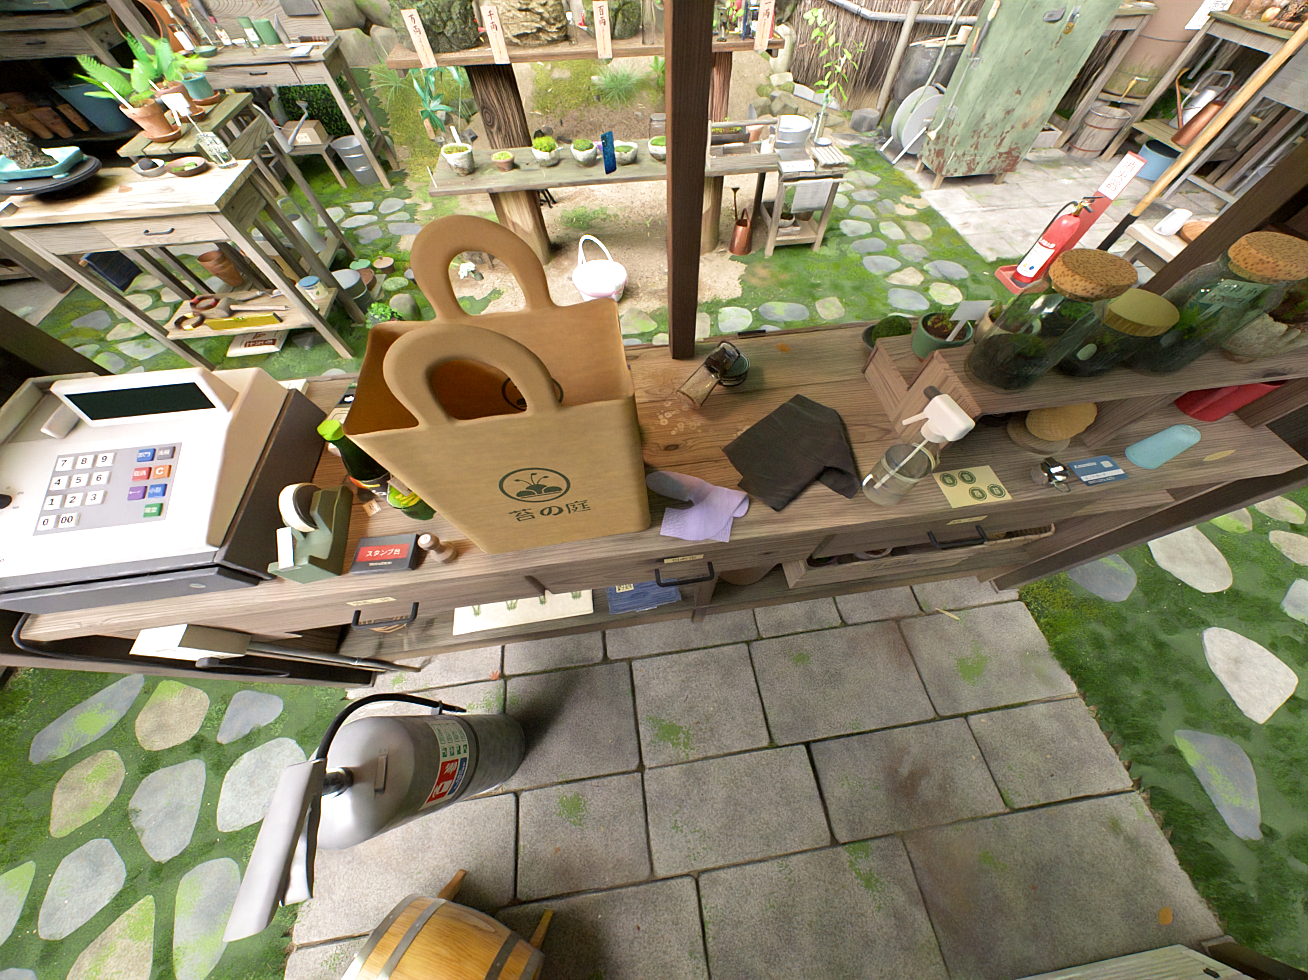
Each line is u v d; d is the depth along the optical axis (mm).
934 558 1124
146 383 558
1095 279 444
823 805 1156
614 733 1237
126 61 3060
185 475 560
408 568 619
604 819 1131
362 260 2430
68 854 1100
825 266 2493
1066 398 579
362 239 2692
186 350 1947
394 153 3300
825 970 981
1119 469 717
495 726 1089
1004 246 2598
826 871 1072
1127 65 2945
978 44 2423
